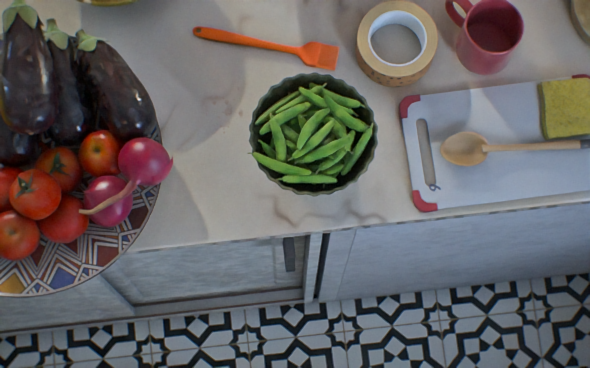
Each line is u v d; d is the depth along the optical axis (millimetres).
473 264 2404
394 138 1817
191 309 2658
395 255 2179
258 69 1836
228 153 1811
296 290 2668
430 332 2713
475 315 2721
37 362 2693
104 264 1730
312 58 1827
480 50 1743
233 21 1850
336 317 2717
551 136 1801
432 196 1791
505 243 2189
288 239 1964
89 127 1751
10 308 2374
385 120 1823
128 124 1712
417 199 1789
